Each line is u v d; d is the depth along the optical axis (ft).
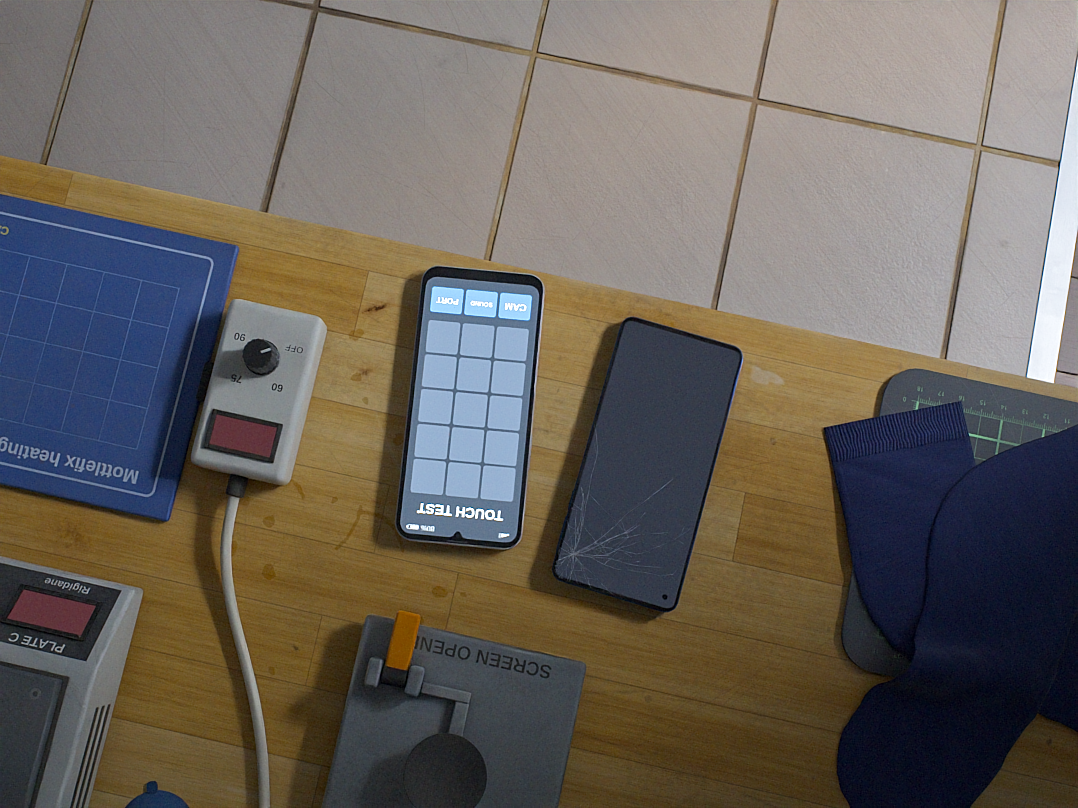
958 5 5.607
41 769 2.196
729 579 2.439
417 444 2.447
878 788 2.372
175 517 2.461
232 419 2.401
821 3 5.611
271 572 2.444
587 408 2.490
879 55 5.573
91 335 2.499
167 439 2.466
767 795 2.379
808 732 2.396
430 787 2.280
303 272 2.533
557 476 2.470
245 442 2.395
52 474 2.457
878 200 5.475
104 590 2.344
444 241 5.452
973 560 2.418
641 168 5.499
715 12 5.605
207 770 2.389
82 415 2.475
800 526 2.454
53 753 2.210
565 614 2.430
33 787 2.184
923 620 2.402
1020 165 5.495
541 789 2.325
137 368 2.488
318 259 2.537
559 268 5.433
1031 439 2.467
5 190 2.561
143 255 2.523
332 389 2.497
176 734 2.399
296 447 2.444
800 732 2.396
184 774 2.388
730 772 2.385
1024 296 5.407
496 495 2.430
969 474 2.445
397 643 2.330
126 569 2.446
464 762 2.284
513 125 5.531
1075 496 2.443
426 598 2.436
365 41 5.592
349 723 2.343
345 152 5.514
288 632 2.427
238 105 5.548
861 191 5.481
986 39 5.582
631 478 2.437
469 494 2.431
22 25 5.607
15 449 2.464
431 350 2.476
